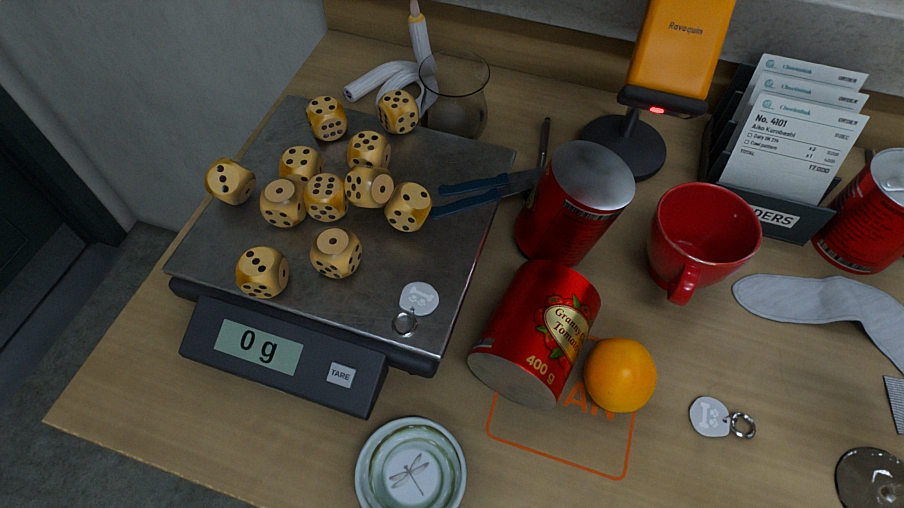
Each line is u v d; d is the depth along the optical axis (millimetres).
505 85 774
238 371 523
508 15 693
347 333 528
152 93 1163
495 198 599
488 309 584
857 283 601
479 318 578
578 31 709
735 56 641
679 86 437
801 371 549
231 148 1236
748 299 589
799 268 614
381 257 561
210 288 554
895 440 513
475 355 488
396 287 542
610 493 486
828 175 585
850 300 574
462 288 542
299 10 856
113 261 1662
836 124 558
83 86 1226
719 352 559
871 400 533
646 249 626
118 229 1676
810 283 601
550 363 466
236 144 1216
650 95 438
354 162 597
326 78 779
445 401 530
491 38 760
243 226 581
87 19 1037
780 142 582
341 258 518
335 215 569
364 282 545
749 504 482
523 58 769
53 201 1510
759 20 600
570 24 675
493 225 643
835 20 575
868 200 550
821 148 573
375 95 761
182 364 548
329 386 510
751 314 583
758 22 602
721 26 429
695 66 433
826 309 578
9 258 1453
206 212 590
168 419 518
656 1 437
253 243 569
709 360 554
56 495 1311
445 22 763
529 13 681
